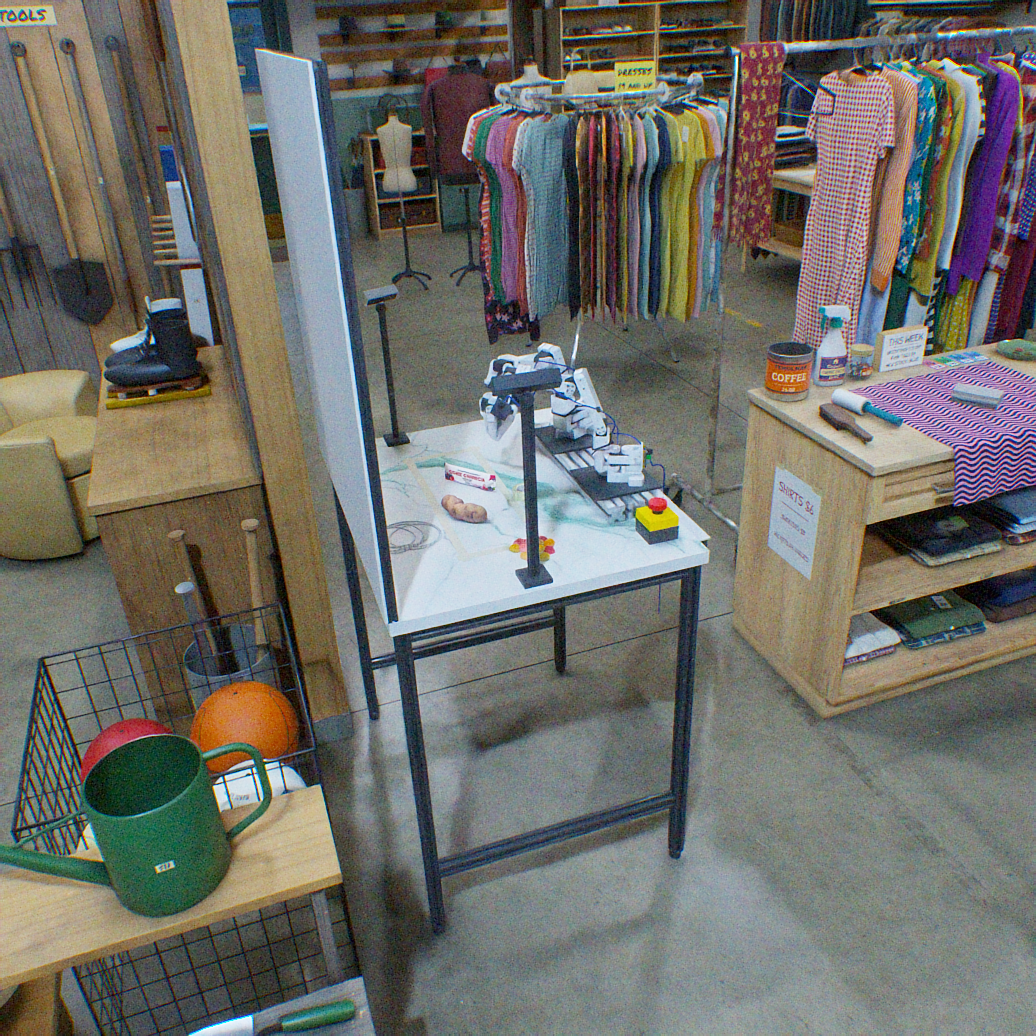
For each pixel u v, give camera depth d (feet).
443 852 7.740
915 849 7.528
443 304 22.225
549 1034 6.326
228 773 5.371
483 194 16.669
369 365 18.614
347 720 8.939
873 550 9.153
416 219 29.057
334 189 4.348
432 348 19.358
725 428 15.039
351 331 4.678
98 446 8.336
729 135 9.671
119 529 7.504
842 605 8.232
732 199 10.238
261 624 7.576
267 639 7.016
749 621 9.884
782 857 7.524
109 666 10.234
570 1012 6.456
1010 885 7.184
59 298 14.111
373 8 27.149
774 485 8.882
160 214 14.063
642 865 7.523
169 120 8.524
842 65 29.637
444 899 7.330
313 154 4.489
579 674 9.706
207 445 8.234
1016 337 11.637
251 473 7.677
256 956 6.966
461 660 10.015
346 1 26.888
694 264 15.955
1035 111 9.935
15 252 13.514
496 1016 6.458
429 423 15.834
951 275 11.022
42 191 13.404
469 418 15.940
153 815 4.065
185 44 6.010
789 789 8.162
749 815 7.926
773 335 19.003
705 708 9.145
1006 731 8.659
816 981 6.568
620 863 7.552
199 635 7.117
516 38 28.849
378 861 7.691
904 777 8.219
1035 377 8.845
